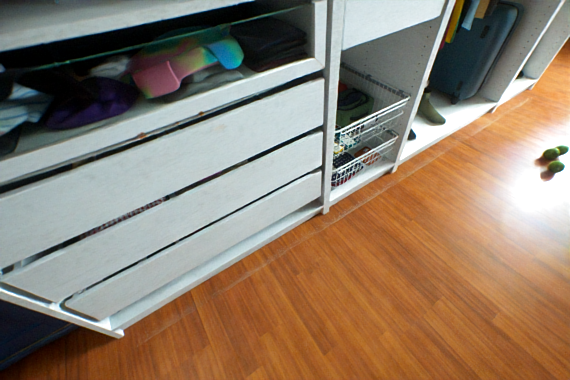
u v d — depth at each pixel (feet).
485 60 4.850
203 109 1.978
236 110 2.172
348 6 2.154
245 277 3.590
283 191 3.222
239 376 2.837
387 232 3.947
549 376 2.720
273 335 3.086
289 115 2.508
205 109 1.987
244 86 2.053
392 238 3.873
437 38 3.061
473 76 5.097
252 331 3.128
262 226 3.440
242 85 2.038
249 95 2.156
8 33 1.239
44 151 1.583
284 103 2.383
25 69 1.336
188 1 1.530
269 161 2.748
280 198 3.278
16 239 1.809
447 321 3.089
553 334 2.962
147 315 3.320
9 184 1.752
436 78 5.712
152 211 2.299
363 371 2.807
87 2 1.603
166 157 2.049
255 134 2.416
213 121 2.089
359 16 2.276
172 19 2.487
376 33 2.507
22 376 2.973
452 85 5.493
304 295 3.383
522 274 3.419
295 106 2.481
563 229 3.828
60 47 2.144
